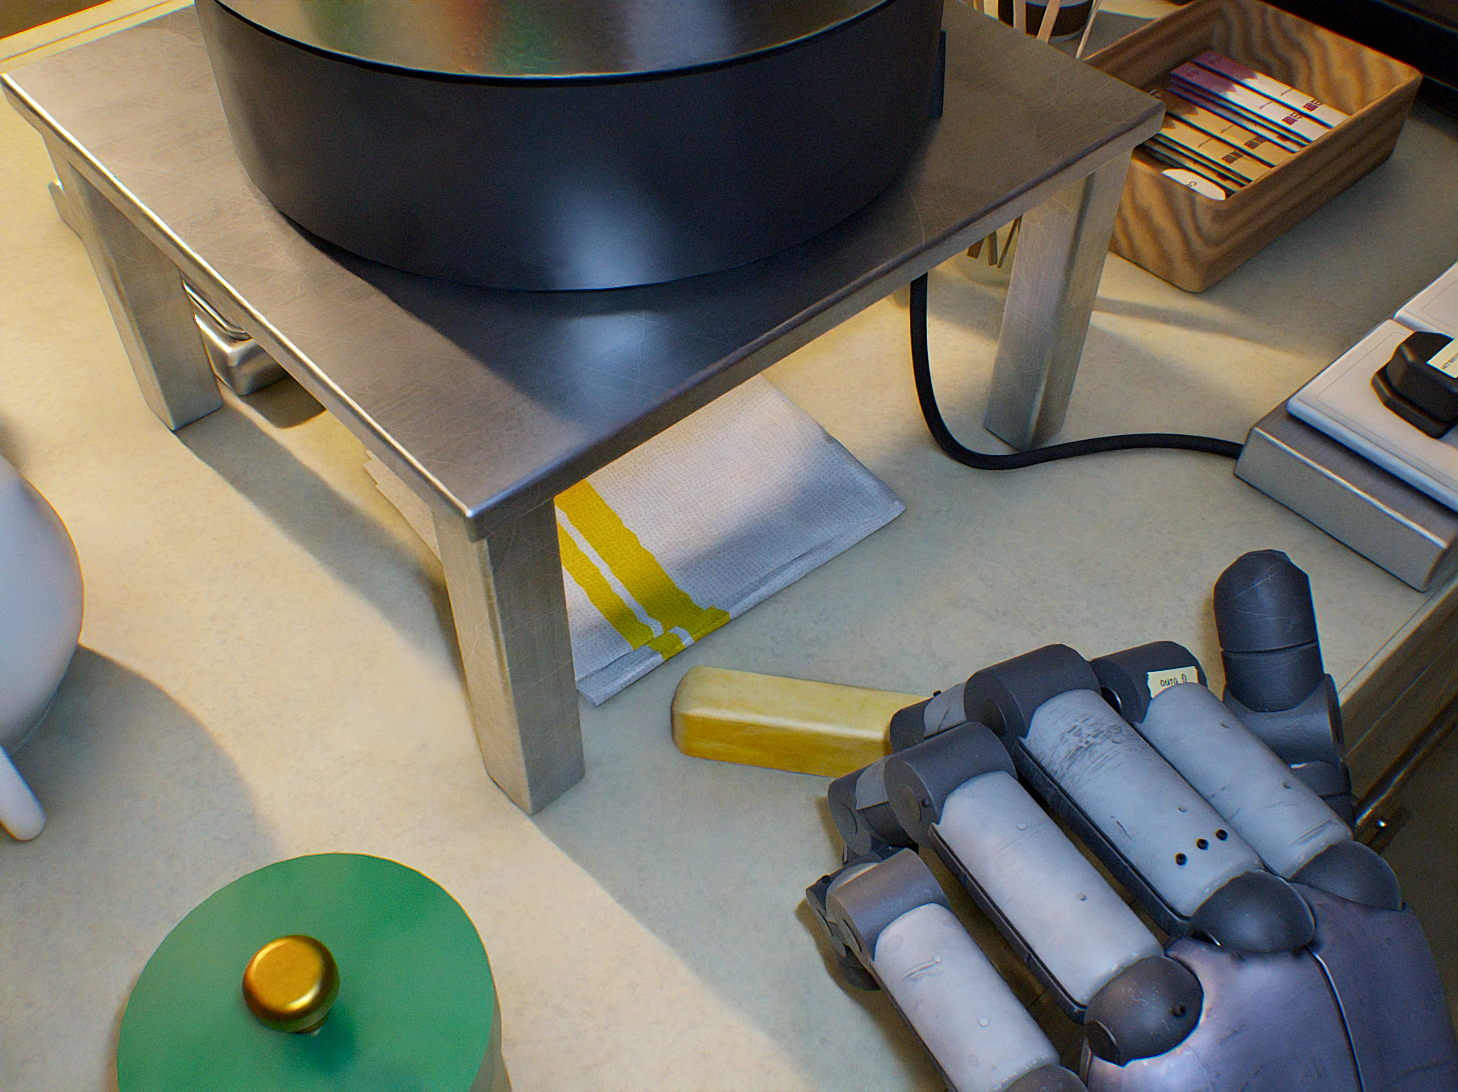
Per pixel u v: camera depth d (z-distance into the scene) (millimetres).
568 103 387
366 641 563
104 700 542
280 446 637
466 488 385
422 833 505
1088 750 372
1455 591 597
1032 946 343
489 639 435
